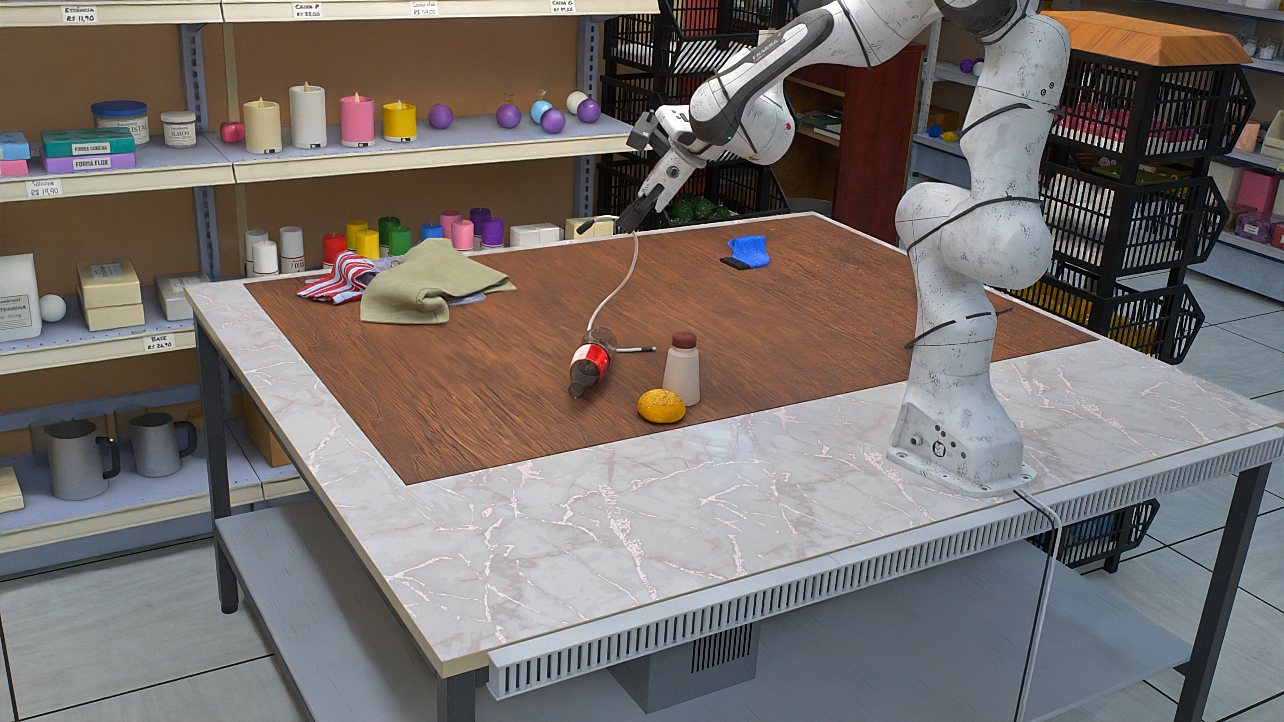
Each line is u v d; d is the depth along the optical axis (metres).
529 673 1.360
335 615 2.217
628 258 2.631
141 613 2.579
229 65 2.866
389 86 3.076
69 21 2.332
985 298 1.783
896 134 4.136
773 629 2.246
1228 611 2.180
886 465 1.807
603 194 3.385
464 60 3.149
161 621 2.557
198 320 2.321
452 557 1.518
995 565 2.489
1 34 2.618
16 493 2.651
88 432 2.760
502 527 1.590
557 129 2.998
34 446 2.956
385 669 2.082
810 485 1.738
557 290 2.423
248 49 2.878
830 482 1.749
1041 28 1.626
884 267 2.665
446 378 2.007
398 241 2.889
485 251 2.631
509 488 1.685
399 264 2.398
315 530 2.479
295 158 2.648
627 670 2.043
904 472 1.789
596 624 1.410
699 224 3.209
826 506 1.685
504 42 3.185
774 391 2.027
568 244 2.699
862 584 1.587
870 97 4.024
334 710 1.979
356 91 3.039
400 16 2.637
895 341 2.263
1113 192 2.624
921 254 1.760
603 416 1.906
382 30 3.017
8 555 2.637
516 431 1.843
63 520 2.626
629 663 2.032
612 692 2.057
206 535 2.871
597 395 1.977
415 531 1.570
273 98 2.945
